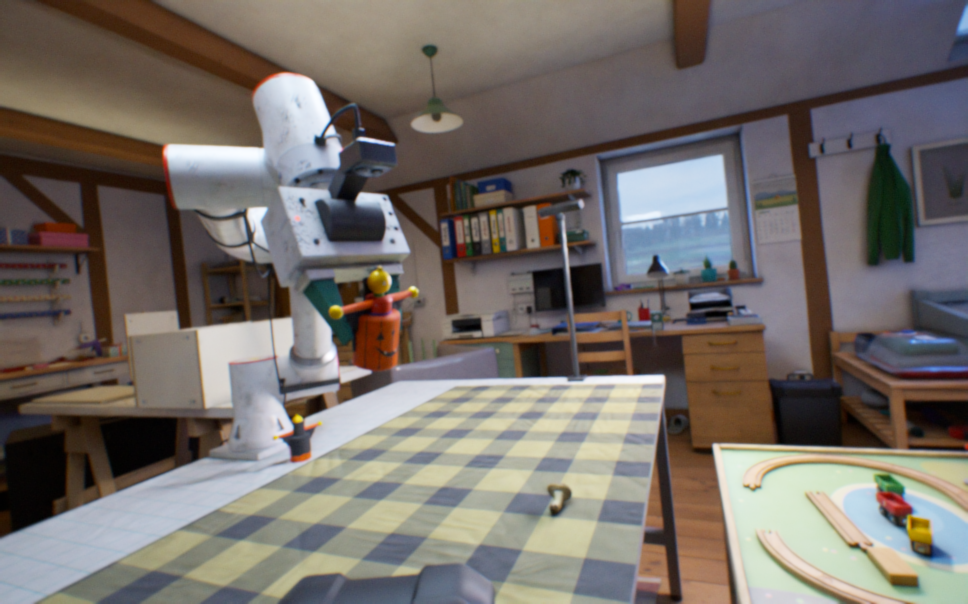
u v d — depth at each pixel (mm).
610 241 3675
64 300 3706
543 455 924
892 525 927
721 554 1721
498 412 1281
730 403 2573
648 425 1042
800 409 2572
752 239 3187
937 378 2119
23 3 1960
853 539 875
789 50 2753
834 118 2916
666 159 3471
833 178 2931
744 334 2532
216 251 4957
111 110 3002
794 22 2631
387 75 2909
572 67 3045
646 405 1203
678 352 3328
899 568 771
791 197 3016
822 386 2531
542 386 1553
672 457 2666
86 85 2665
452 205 3718
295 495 851
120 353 3504
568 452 927
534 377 3589
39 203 3615
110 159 3868
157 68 2563
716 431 2606
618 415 1141
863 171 2870
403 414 1367
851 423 2913
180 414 1702
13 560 713
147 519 814
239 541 699
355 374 2183
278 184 597
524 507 715
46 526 828
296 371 1172
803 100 2973
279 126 514
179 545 705
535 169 3681
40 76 2525
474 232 3569
